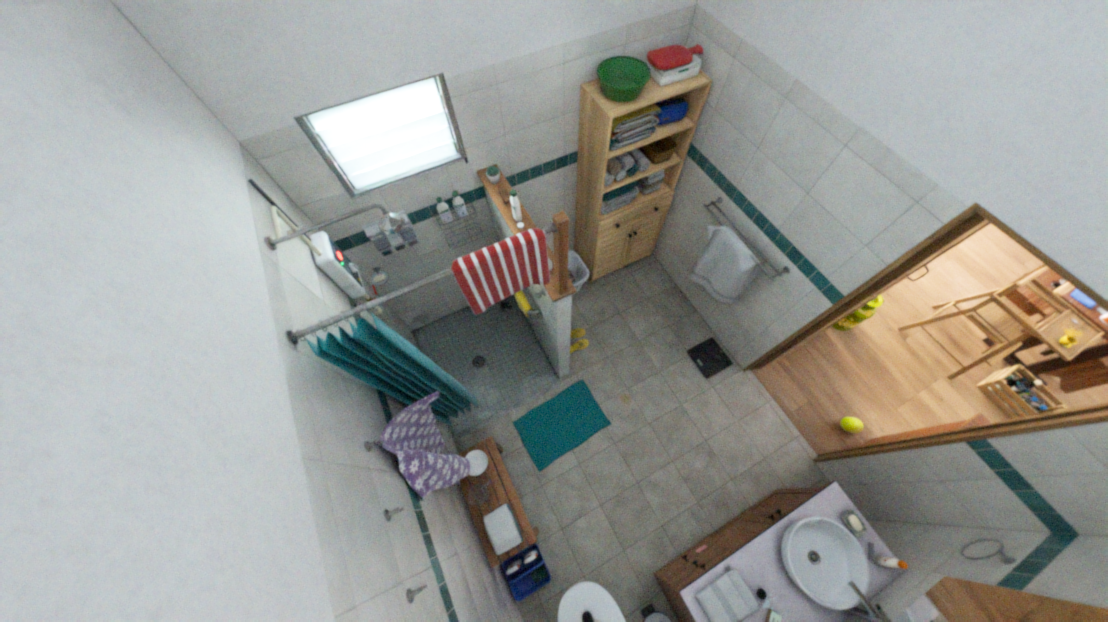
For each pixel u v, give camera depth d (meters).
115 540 0.520
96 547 0.496
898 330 3.396
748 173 2.275
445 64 1.725
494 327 3.402
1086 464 1.417
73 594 0.452
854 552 1.880
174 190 1.009
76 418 0.542
